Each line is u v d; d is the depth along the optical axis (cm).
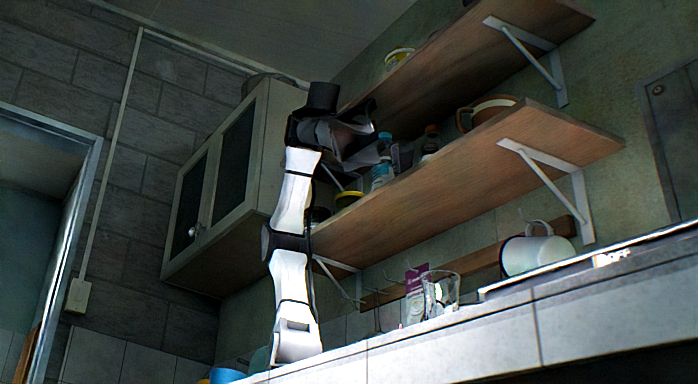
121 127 267.1
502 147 114.1
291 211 132.7
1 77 258.9
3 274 374.9
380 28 272.7
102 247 241.1
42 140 267.5
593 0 124.6
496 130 110.6
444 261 139.8
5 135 352.1
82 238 240.0
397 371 62.0
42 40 273.4
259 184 185.3
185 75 290.5
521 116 106.5
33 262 383.8
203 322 241.1
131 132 267.7
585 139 108.2
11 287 373.1
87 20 286.1
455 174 123.7
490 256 125.9
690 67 101.4
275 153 191.8
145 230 250.0
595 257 56.5
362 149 116.6
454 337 56.6
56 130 258.7
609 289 44.7
